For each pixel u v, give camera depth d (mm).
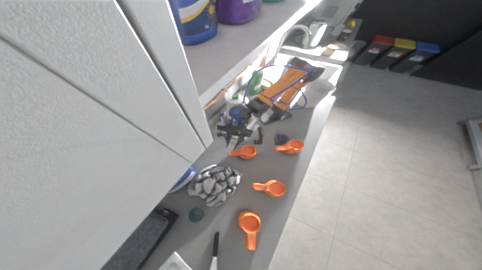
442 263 1108
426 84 2326
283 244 1179
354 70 2557
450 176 1485
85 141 52
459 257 1127
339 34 1482
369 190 1412
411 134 1781
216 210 579
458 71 2148
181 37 272
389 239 1193
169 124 90
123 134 65
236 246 514
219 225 550
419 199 1364
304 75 434
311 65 433
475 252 1143
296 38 1436
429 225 1247
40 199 51
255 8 345
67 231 69
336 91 2242
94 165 61
